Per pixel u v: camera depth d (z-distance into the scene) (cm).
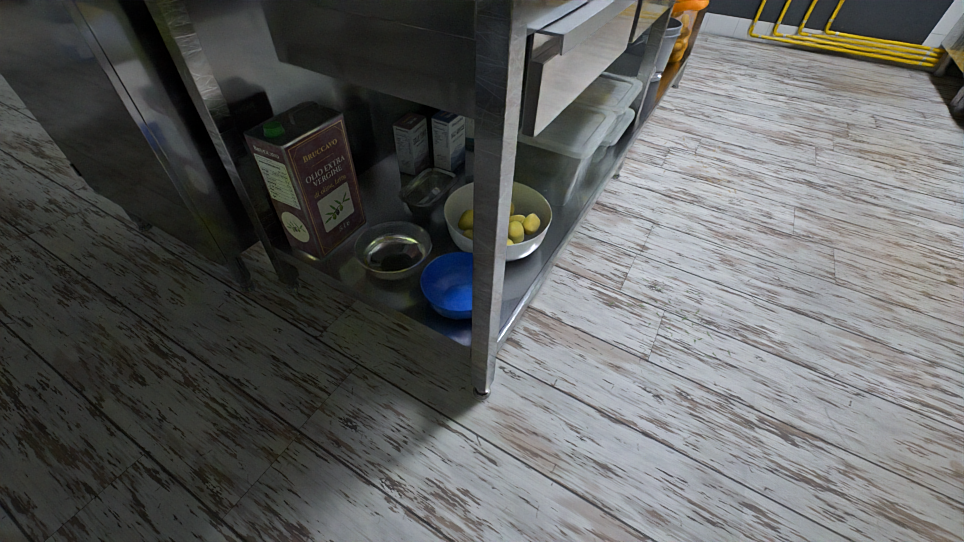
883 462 86.3
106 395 91.8
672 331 108.9
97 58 66.4
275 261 105.3
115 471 80.8
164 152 80.0
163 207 96.0
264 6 64.7
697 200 151.7
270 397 92.6
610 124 126.4
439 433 87.9
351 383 95.6
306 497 78.5
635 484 81.9
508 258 93.0
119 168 94.9
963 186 163.8
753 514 78.7
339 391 94.1
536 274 96.0
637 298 116.8
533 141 141.0
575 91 62.9
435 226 107.3
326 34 61.7
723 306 115.6
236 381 95.1
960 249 136.2
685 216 144.6
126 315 107.4
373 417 90.0
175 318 107.2
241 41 79.4
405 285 92.4
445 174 113.7
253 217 95.4
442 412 91.3
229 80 80.2
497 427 89.2
